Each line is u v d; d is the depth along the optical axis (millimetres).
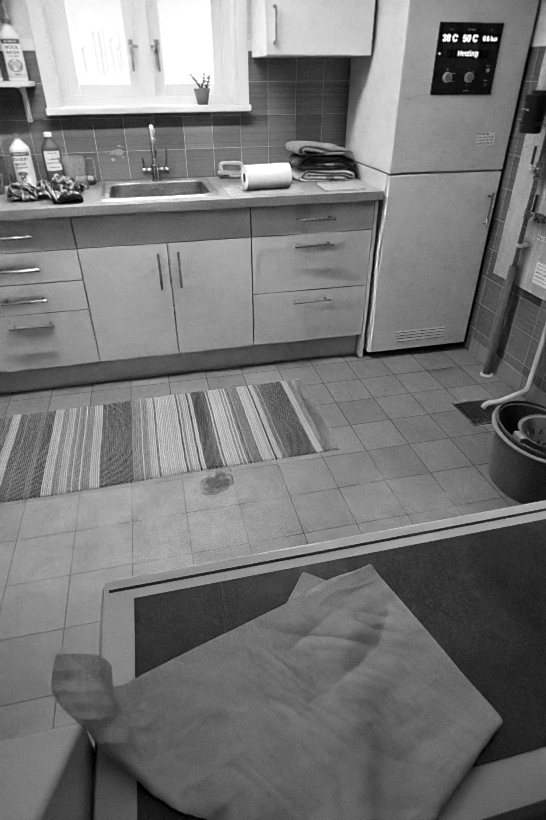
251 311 2647
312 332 2795
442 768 424
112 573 1682
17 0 2231
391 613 556
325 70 2645
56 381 2679
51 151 2452
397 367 2859
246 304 2620
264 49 2297
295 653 516
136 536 1818
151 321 2554
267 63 2570
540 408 2036
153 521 1879
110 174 2678
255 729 453
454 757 429
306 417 2436
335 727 445
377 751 435
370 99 2478
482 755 440
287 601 569
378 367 2860
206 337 2668
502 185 2547
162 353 2660
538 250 2342
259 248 2480
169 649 524
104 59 2549
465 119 2333
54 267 2313
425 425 2385
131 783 425
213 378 2765
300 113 2726
